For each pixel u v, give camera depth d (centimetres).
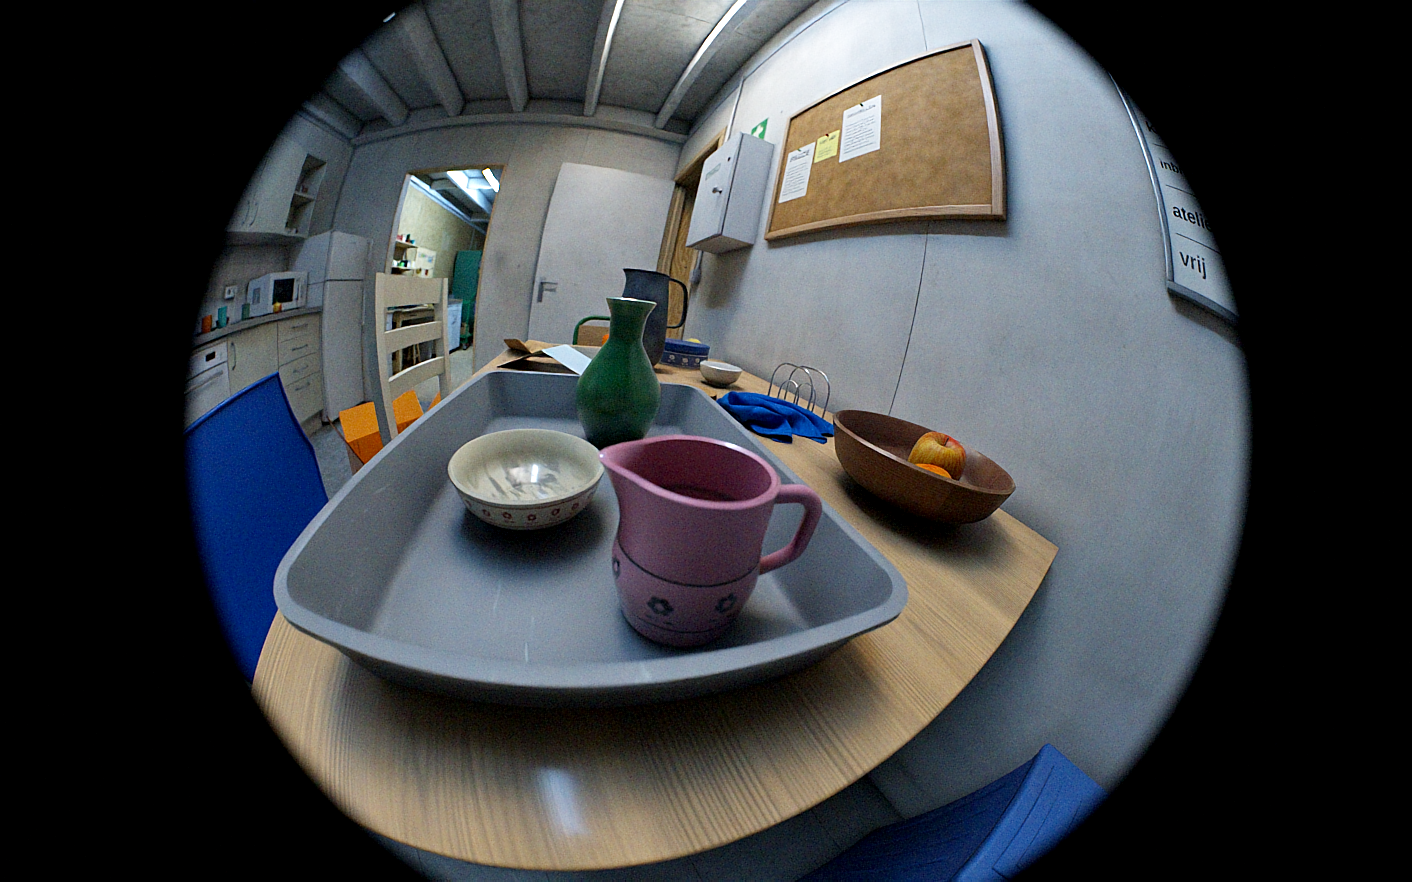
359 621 7.0
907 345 56.2
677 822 5.8
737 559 12.3
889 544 26.1
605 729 9.2
